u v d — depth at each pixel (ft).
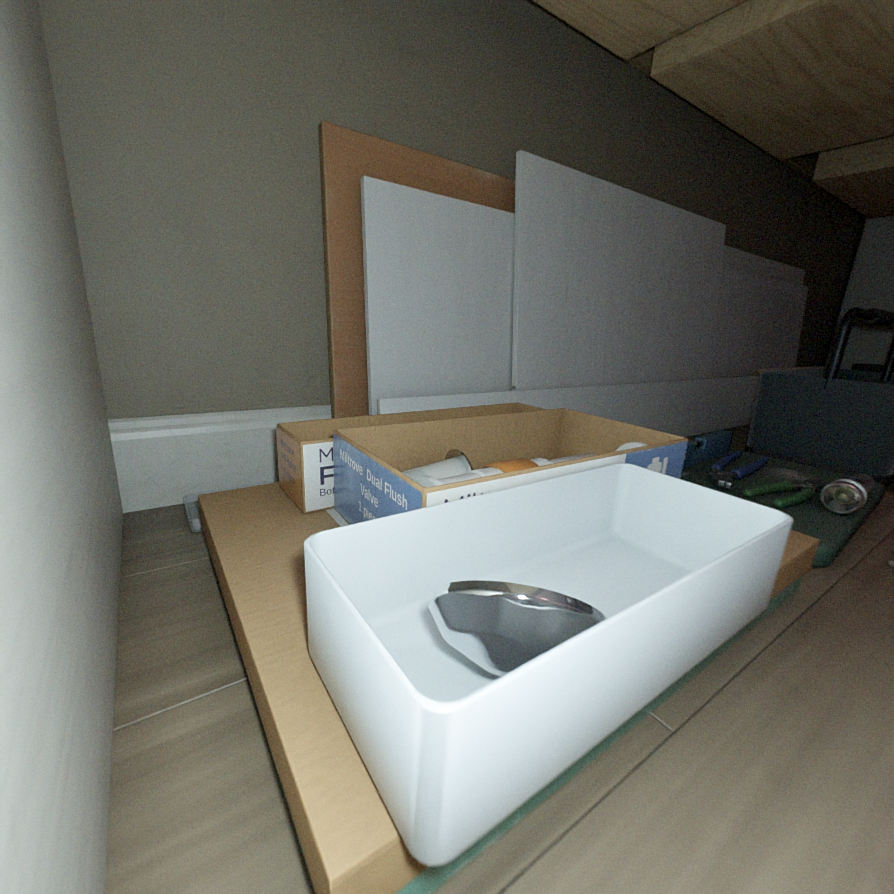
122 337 1.695
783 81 2.487
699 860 0.714
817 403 2.706
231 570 1.086
